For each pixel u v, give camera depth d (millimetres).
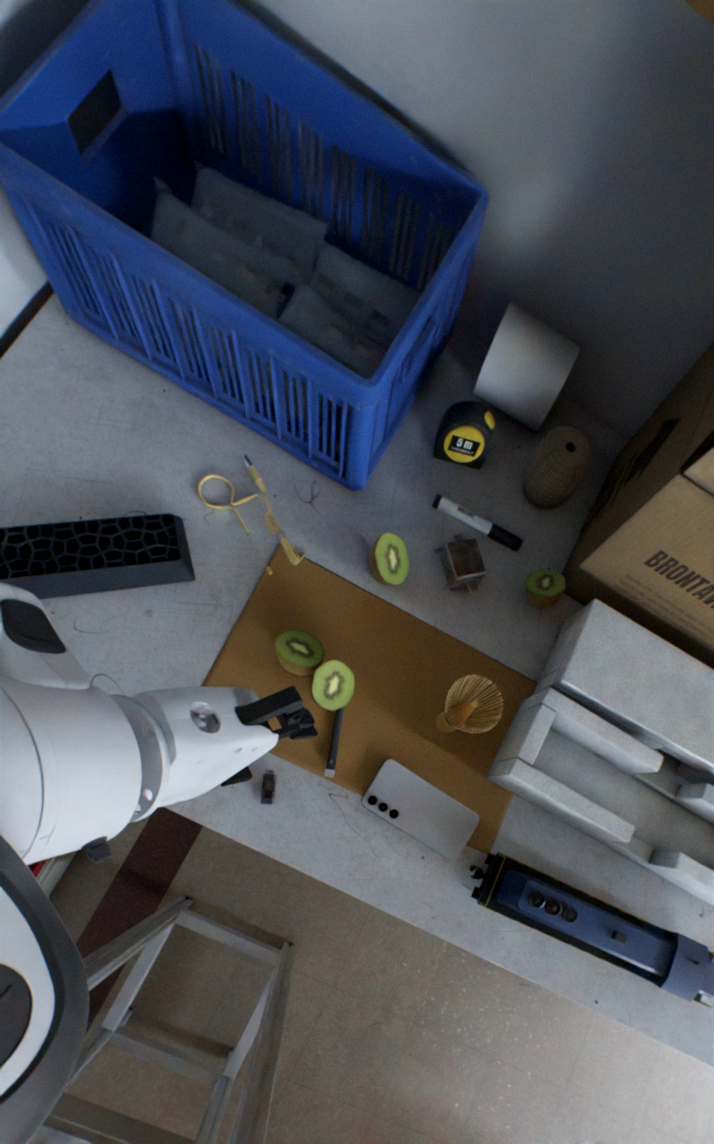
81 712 187
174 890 1300
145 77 454
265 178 529
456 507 568
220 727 259
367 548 558
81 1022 145
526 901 464
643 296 505
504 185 476
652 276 488
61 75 393
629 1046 1533
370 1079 1360
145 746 230
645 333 534
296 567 537
